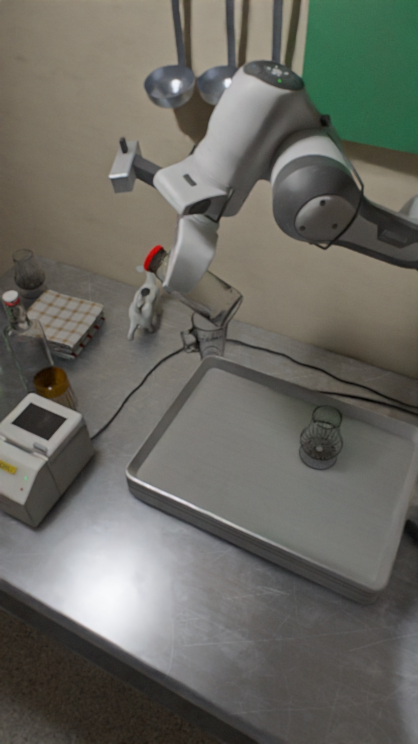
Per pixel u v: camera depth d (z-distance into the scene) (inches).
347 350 48.42
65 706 59.86
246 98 23.29
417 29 27.76
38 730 58.33
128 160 26.77
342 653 31.04
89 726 58.56
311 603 32.98
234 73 35.44
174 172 26.10
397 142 32.12
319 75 31.52
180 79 37.64
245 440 38.70
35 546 35.57
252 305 50.11
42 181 51.90
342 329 47.05
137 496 37.03
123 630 31.95
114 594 33.40
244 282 48.64
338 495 35.62
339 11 28.80
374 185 37.11
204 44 35.99
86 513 37.19
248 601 33.07
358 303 44.40
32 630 65.35
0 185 55.13
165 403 43.92
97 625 32.15
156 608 32.81
